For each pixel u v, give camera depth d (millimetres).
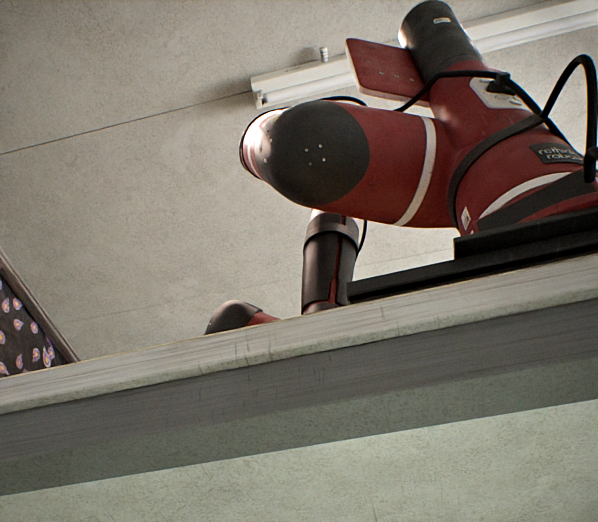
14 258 2437
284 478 593
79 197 2229
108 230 2337
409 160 717
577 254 458
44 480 500
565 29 1762
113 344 2811
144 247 2398
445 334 433
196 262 2454
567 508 639
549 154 554
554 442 548
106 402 486
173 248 2402
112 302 2616
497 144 608
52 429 484
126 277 2512
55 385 502
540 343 406
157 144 2074
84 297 2594
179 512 644
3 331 1560
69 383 498
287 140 714
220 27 1799
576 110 1988
